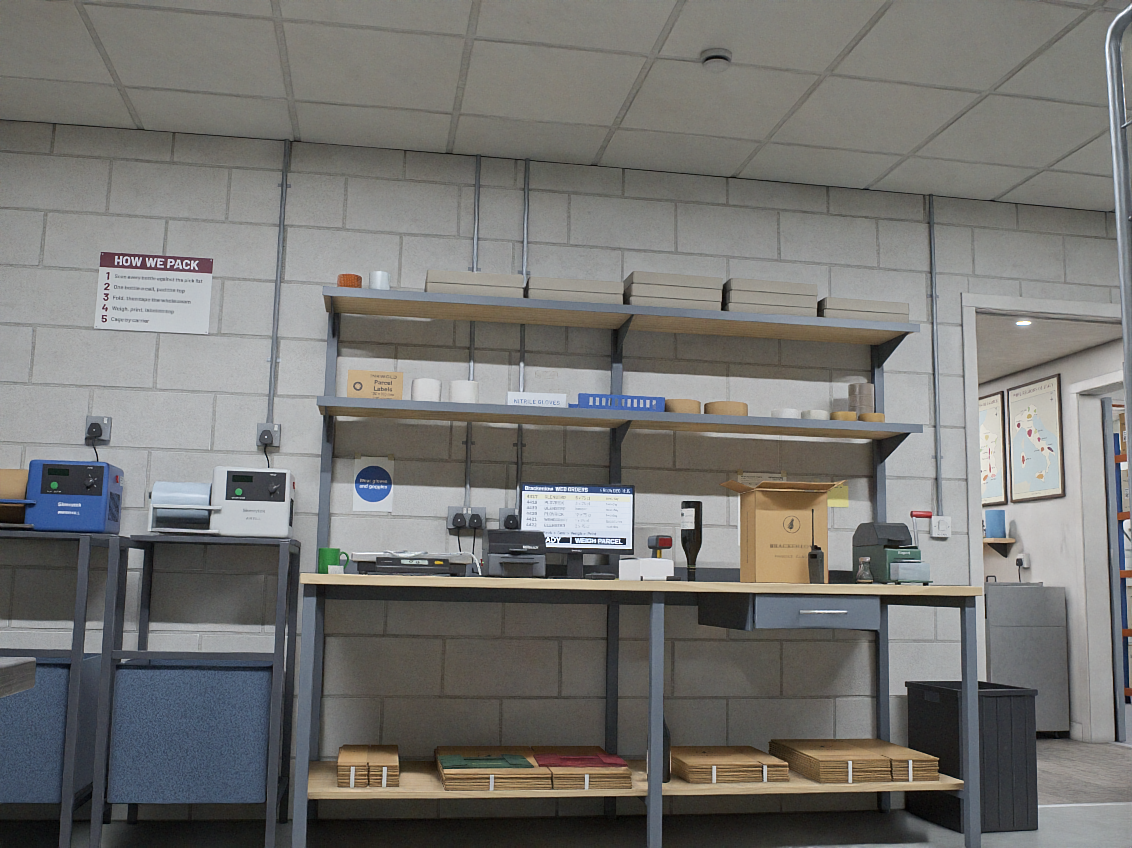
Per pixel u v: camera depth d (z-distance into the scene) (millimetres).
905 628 4585
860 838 3958
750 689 4437
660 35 3518
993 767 4104
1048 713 6689
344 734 4146
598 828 4062
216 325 4269
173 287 4257
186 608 4109
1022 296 4889
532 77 3821
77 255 4212
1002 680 6666
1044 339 6536
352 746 3964
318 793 3473
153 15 3426
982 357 7079
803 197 4768
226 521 3892
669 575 3970
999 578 7618
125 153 4296
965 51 3558
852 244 4778
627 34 3507
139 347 4207
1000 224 4919
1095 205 4944
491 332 4451
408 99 4014
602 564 4402
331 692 4160
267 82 3890
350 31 3517
